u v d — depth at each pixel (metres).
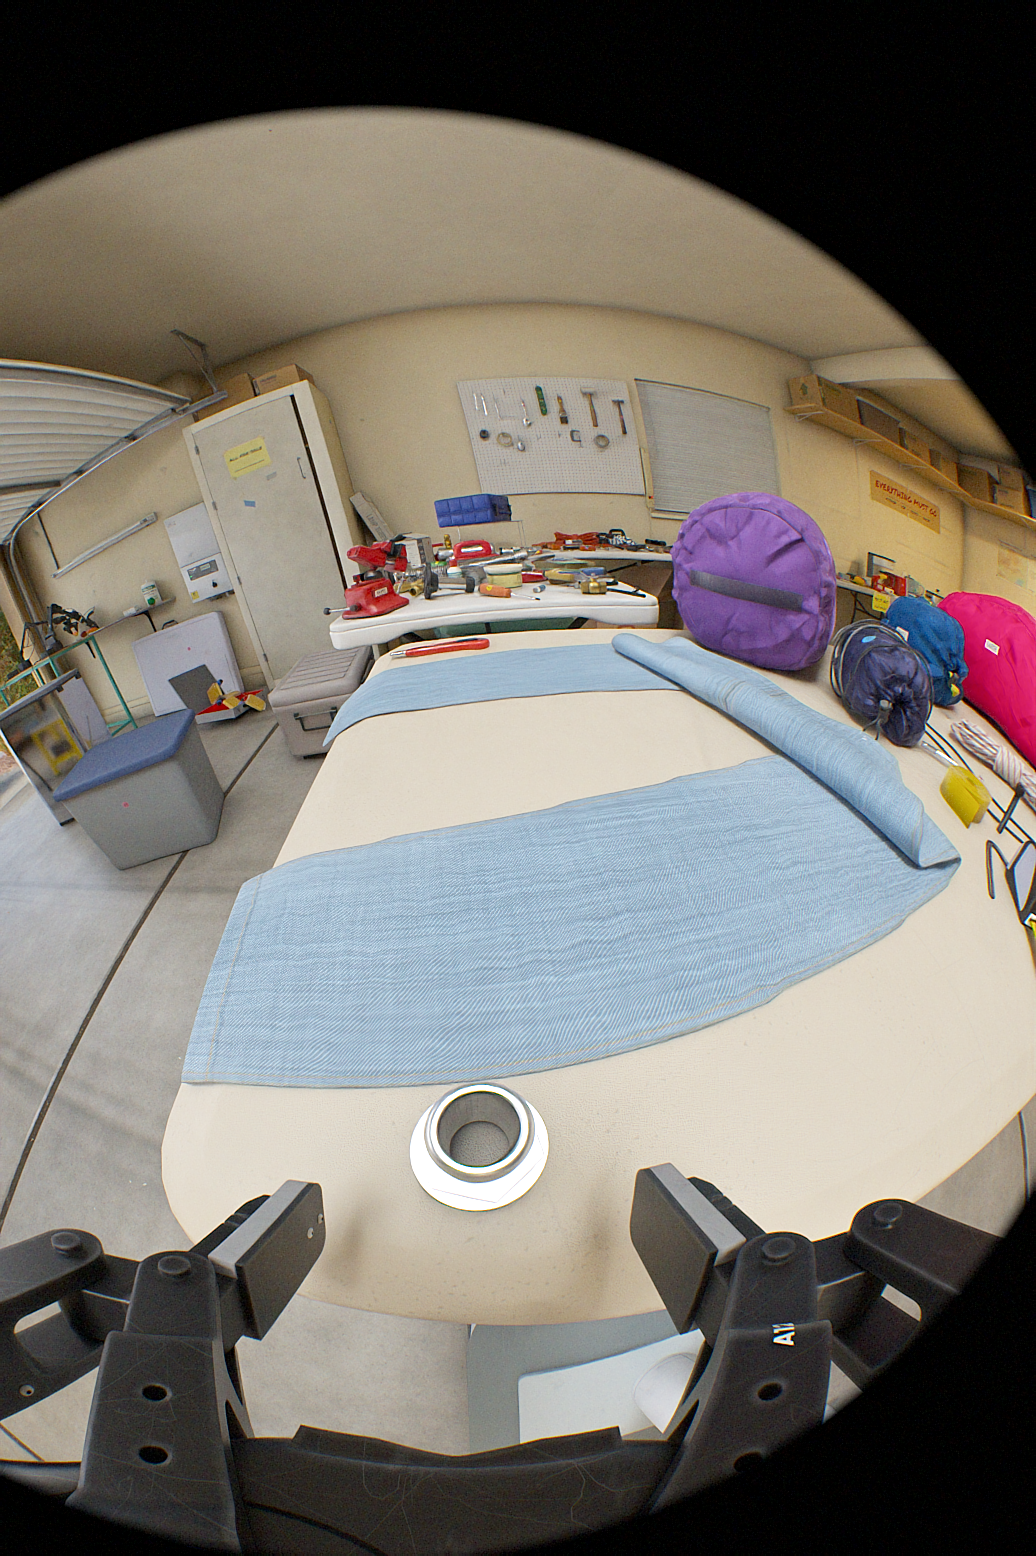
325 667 1.876
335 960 0.199
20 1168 0.659
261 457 1.828
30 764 1.870
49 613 2.406
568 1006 0.153
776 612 0.290
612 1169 0.101
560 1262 0.081
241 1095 0.154
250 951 0.217
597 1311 0.065
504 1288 0.080
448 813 0.272
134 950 1.249
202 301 0.775
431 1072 0.147
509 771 0.293
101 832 1.479
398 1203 0.110
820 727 0.199
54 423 1.056
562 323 1.080
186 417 1.741
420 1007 0.170
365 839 0.269
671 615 2.428
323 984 0.189
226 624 2.889
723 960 0.144
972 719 0.172
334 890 0.236
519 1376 0.168
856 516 1.146
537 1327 0.222
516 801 0.266
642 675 0.378
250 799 1.823
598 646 0.467
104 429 1.405
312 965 0.199
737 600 0.325
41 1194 0.602
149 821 1.495
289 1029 0.174
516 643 0.528
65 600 2.799
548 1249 0.085
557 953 0.174
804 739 0.205
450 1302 0.081
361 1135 0.134
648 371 1.170
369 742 0.373
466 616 0.804
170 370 1.410
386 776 0.322
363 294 0.989
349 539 2.175
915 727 0.173
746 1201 0.069
